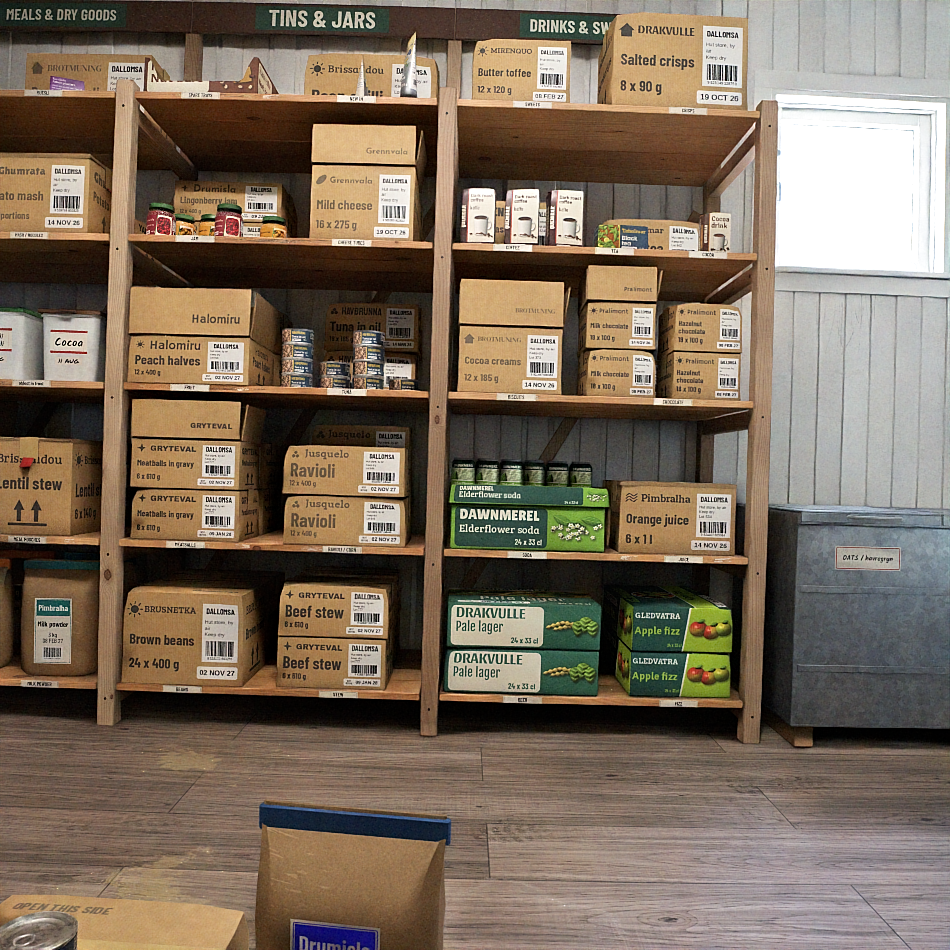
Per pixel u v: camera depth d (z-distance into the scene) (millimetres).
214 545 1977
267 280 2361
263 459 2228
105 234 1971
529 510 1996
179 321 1970
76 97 1971
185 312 1970
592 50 2487
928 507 2502
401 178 2002
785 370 2496
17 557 2276
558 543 1997
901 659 1949
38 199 1980
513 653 1995
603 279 2004
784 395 2497
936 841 1452
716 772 1787
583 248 1980
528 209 2034
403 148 1999
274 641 2335
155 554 2485
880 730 2118
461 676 1995
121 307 1970
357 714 2144
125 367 1990
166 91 1991
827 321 2497
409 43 2044
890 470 2508
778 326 2495
